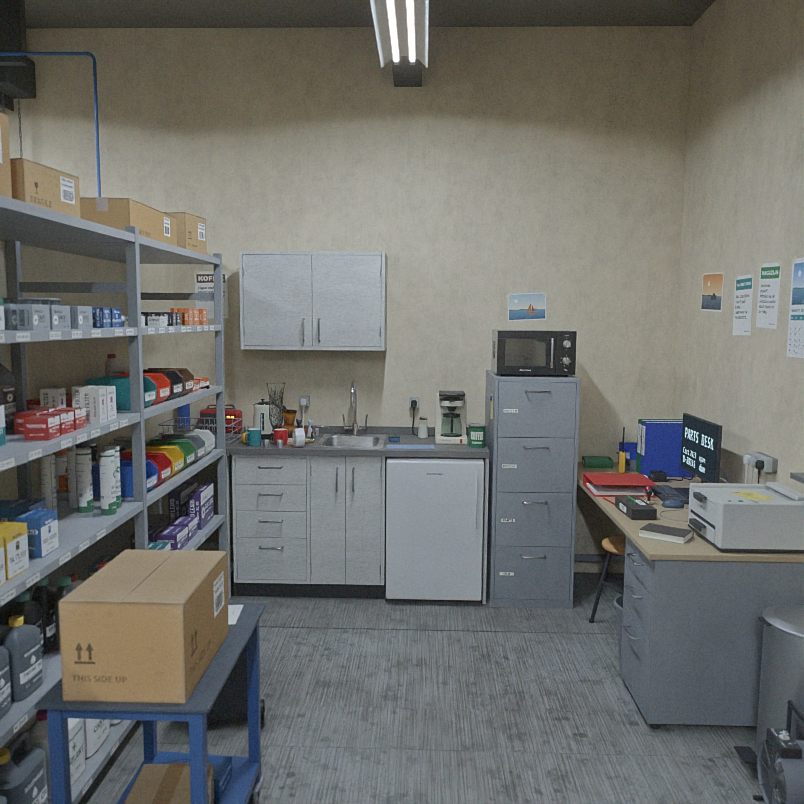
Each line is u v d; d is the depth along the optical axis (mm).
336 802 2534
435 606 4262
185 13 4335
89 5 4234
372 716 3082
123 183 4666
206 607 1948
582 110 4532
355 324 4397
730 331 3847
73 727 2415
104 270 3697
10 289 2833
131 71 4589
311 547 4300
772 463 3320
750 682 2954
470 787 2620
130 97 4606
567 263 4637
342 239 4663
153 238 3230
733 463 3792
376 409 4776
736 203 3791
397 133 4581
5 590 1964
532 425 4133
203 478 4862
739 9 3781
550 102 4533
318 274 4371
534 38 4494
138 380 2857
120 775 2673
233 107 4594
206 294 4005
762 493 3112
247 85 4577
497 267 4653
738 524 2890
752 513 2884
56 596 2408
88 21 4464
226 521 4151
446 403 4408
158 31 4557
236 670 2960
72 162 4661
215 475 4857
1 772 2095
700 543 3028
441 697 3240
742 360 3699
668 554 2887
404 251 4659
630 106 4521
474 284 4669
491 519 4233
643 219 4593
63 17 4407
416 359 4732
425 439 4582
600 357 4695
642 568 3077
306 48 4542
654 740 2922
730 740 2926
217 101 4593
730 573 2908
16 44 4146
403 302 4695
